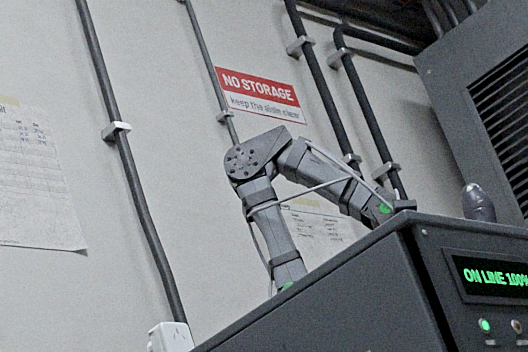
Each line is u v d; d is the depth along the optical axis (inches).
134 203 87.53
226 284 91.51
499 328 53.42
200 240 92.08
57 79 90.10
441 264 52.72
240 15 113.36
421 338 51.40
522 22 116.26
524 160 114.31
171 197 92.33
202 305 88.34
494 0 118.74
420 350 51.36
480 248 56.00
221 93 102.46
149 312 84.05
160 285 86.30
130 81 96.27
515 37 116.63
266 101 108.64
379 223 77.52
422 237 52.77
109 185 88.06
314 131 111.76
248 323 58.24
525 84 117.58
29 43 89.95
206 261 91.28
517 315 55.22
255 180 79.78
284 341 56.56
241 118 104.52
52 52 91.31
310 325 55.61
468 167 118.72
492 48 118.32
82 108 90.40
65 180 84.94
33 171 83.12
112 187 88.17
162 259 85.02
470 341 51.11
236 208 97.34
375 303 53.27
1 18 89.14
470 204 64.82
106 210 86.43
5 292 75.71
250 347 57.95
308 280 56.01
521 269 57.55
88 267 82.15
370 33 125.14
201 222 93.30
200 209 94.04
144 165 92.06
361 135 117.45
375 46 129.56
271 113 108.18
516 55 116.56
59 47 92.21
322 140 111.92
